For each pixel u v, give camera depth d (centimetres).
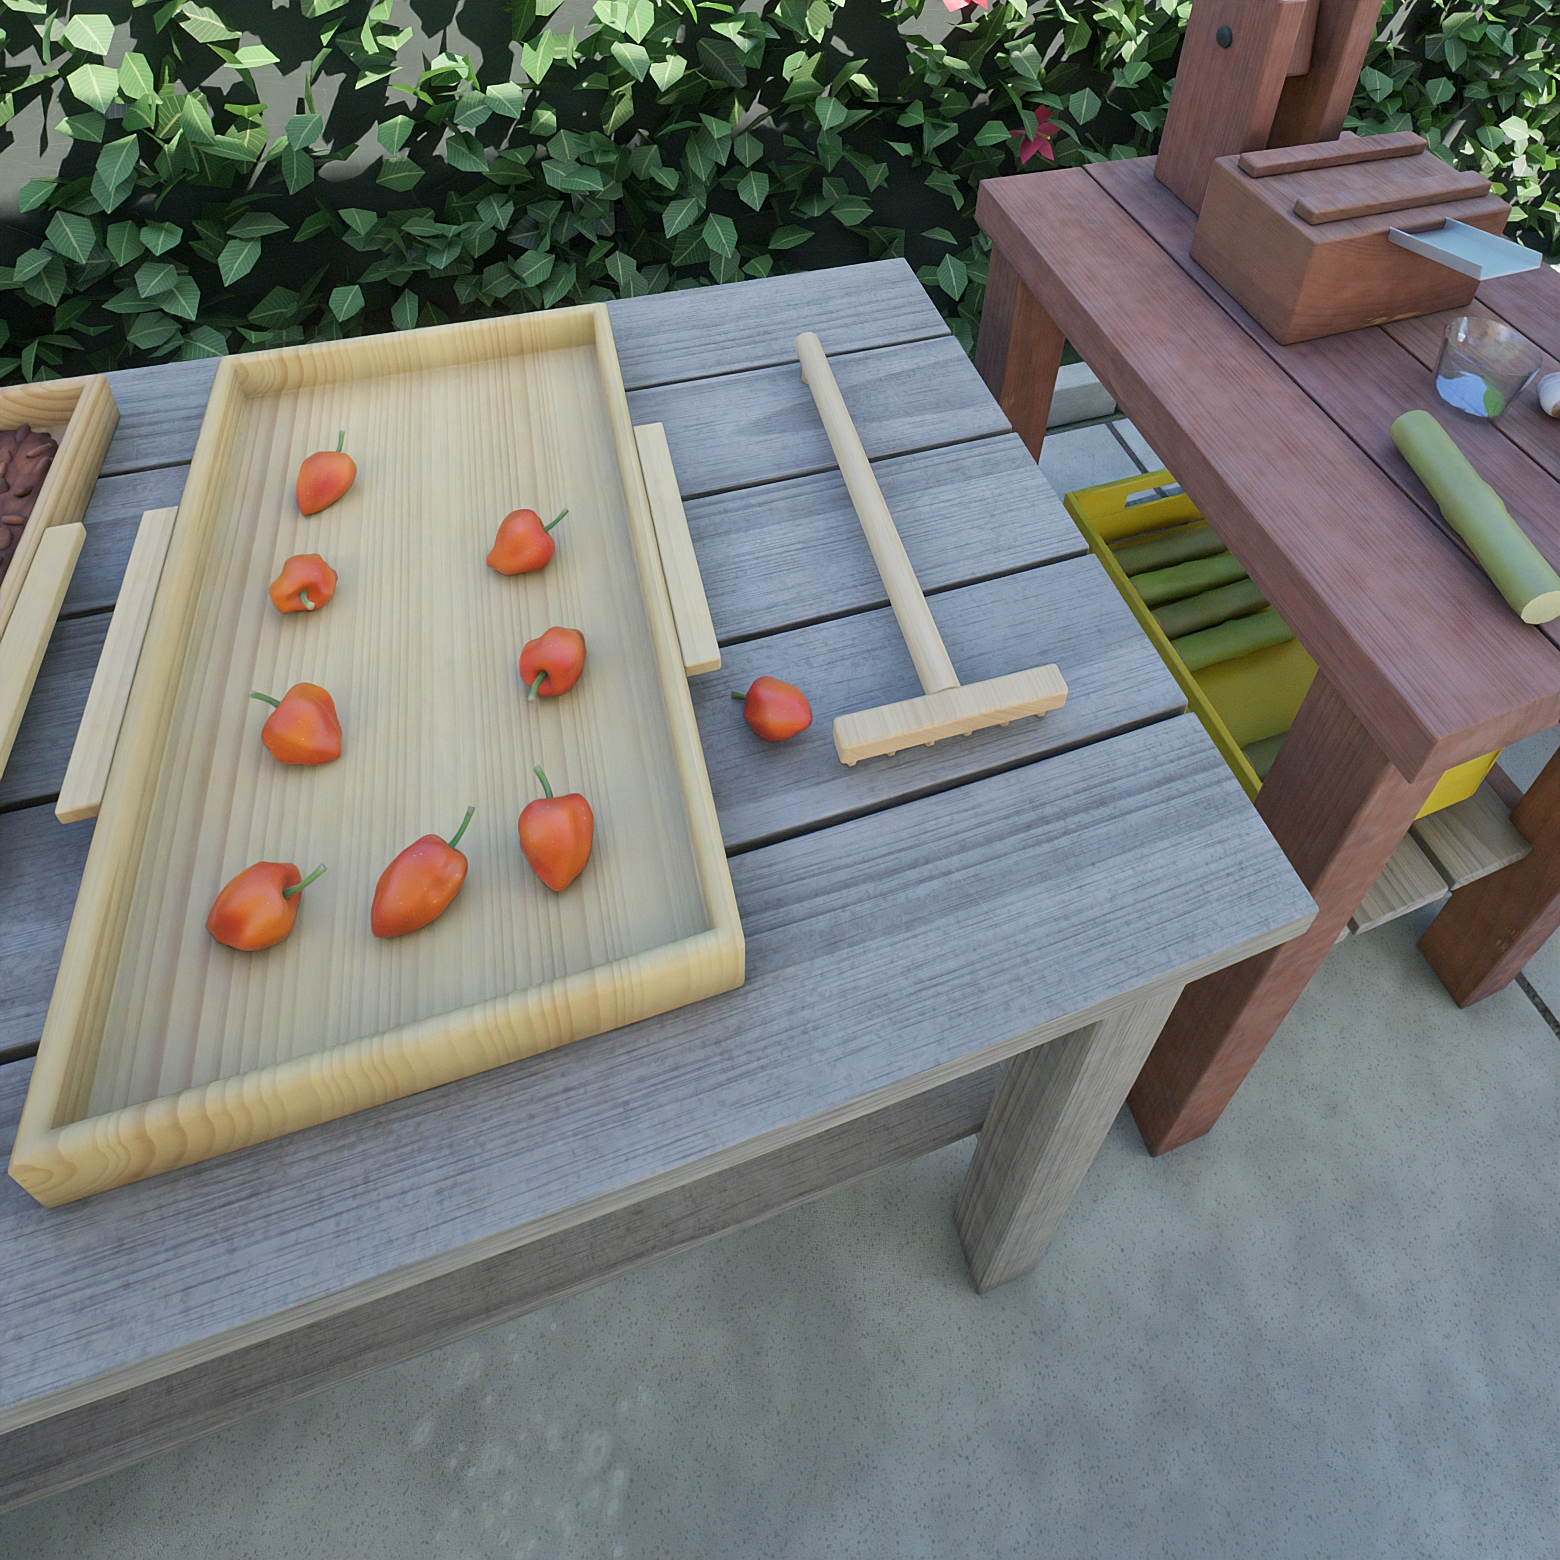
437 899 49.0
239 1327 37.6
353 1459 77.8
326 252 148.9
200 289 145.4
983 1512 77.4
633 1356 84.0
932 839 55.3
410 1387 81.5
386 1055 42.1
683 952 46.1
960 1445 80.5
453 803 54.6
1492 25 190.6
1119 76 169.5
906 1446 80.3
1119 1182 95.8
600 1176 42.3
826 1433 80.7
